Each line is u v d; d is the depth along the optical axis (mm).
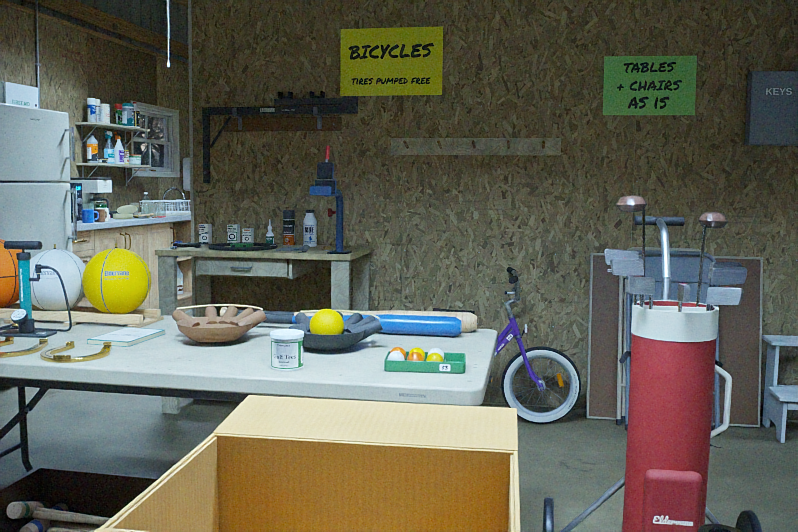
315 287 4371
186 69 8194
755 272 3889
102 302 2432
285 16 4244
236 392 1856
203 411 4076
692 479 1897
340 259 3770
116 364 1949
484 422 819
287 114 4298
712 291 1892
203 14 4327
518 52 4042
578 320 4127
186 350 2124
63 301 2497
